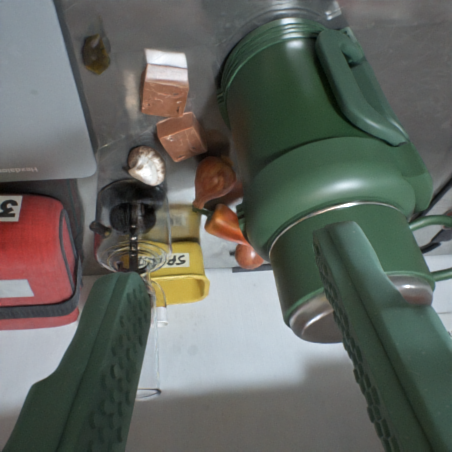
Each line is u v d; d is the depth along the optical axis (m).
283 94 0.314
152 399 0.612
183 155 0.460
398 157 0.285
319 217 0.263
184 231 0.632
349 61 0.372
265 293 0.733
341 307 0.082
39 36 0.333
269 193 0.280
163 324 0.503
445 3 0.374
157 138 0.466
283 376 0.654
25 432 0.070
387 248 0.244
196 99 0.428
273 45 0.346
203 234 0.646
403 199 0.278
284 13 0.362
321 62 0.317
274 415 0.620
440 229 0.735
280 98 0.313
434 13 0.381
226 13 0.356
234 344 0.674
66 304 0.568
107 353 0.083
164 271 0.615
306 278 0.252
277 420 0.616
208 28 0.365
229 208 0.574
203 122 0.455
